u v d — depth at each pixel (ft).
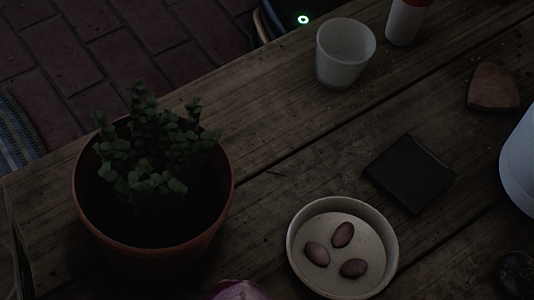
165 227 1.409
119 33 5.568
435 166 1.747
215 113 1.794
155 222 1.409
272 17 4.692
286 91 1.848
